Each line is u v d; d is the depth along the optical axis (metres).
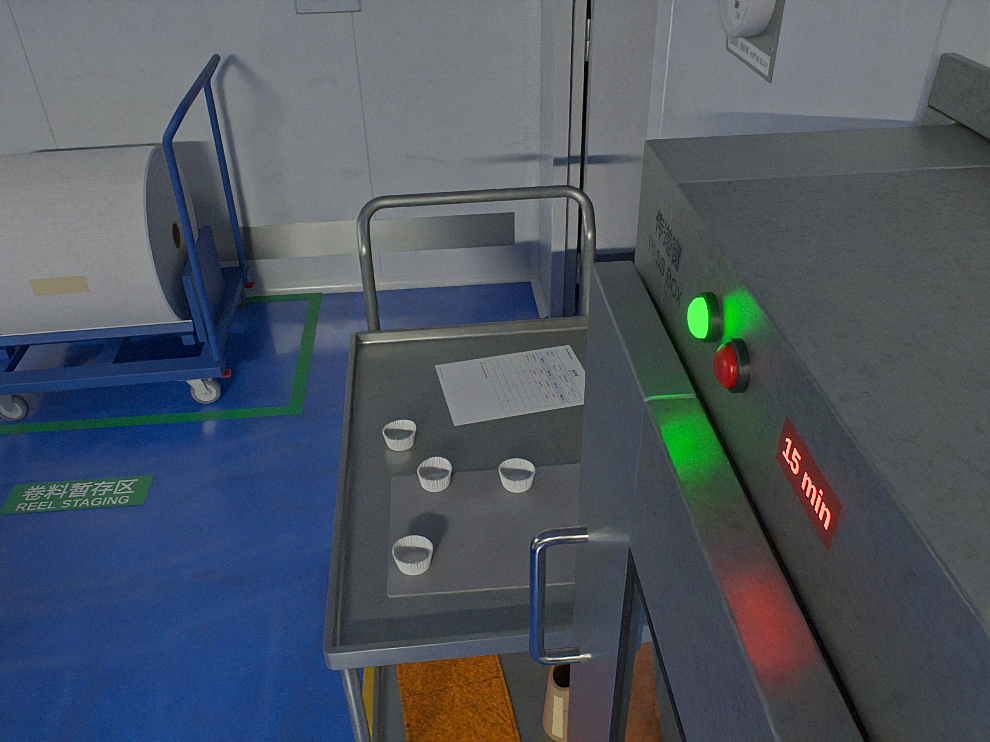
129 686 1.904
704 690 0.402
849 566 0.324
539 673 1.747
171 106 2.986
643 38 2.597
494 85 3.038
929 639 0.271
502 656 1.784
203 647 1.989
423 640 1.113
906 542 0.281
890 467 0.300
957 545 0.268
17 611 2.092
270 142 3.091
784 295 0.406
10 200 2.485
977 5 0.596
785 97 0.931
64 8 2.774
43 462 2.575
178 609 2.086
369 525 1.330
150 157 2.603
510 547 1.278
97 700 1.876
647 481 0.494
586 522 0.744
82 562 2.225
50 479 2.508
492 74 3.014
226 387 2.890
